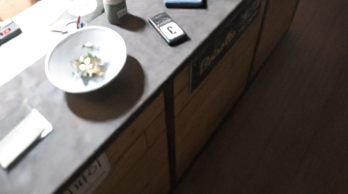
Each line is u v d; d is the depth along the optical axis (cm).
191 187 122.8
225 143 136.0
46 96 53.2
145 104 49.5
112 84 53.1
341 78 153.4
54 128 47.4
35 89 55.0
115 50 55.9
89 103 50.4
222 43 87.5
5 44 90.7
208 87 96.9
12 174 42.0
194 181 124.6
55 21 93.4
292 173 120.0
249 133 138.0
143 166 80.0
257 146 132.2
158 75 53.1
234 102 142.4
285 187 116.2
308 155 124.8
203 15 65.1
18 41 90.9
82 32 59.6
